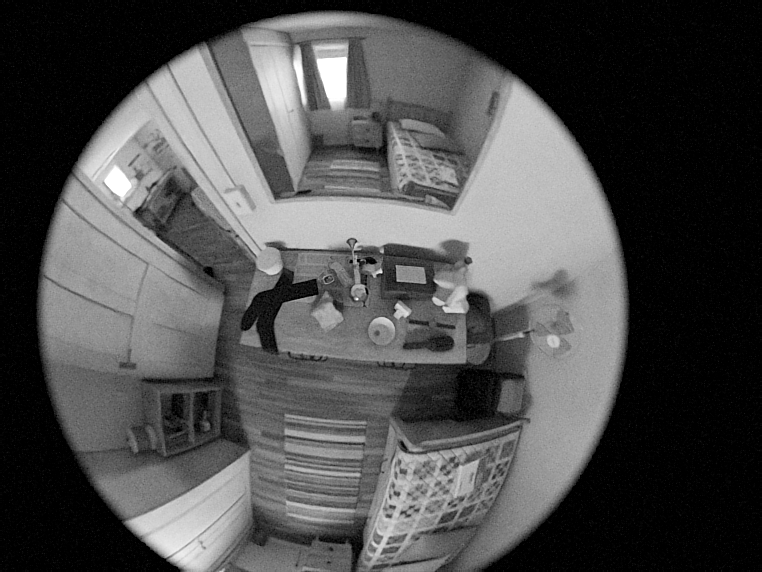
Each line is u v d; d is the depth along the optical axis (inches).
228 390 60.62
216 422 54.20
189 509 16.88
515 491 16.00
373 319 29.35
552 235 13.09
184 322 48.32
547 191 7.95
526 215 13.56
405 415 53.17
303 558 27.54
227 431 56.22
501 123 5.12
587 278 11.76
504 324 50.97
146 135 57.71
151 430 26.45
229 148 13.07
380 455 50.10
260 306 31.62
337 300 29.65
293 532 40.23
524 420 26.14
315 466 50.74
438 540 16.86
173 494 15.65
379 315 29.41
